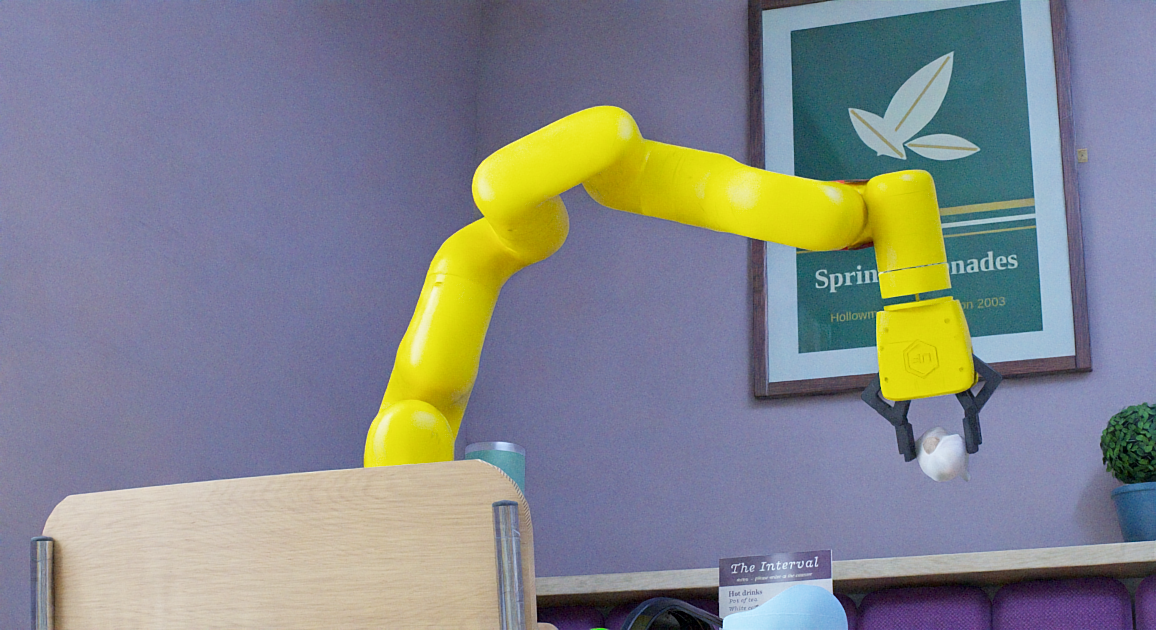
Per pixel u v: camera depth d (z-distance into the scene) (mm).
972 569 2832
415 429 2097
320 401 2894
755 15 3399
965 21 3265
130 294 2440
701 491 3202
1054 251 3092
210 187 2652
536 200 2126
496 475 1382
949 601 2878
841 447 3138
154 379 2473
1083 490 2978
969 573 2839
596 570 3227
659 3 3506
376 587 1396
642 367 3306
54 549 1531
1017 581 2901
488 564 1373
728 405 3230
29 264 2243
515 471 2298
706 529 3179
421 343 2149
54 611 1521
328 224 2974
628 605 3071
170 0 2596
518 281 3440
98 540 1506
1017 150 3164
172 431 2501
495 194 2129
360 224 3079
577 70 3526
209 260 2631
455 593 1377
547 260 3432
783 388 3176
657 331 3316
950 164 3199
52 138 2310
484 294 2180
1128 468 2831
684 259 3337
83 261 2348
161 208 2528
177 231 2560
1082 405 3017
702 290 3308
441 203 3385
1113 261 3067
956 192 3181
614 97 3481
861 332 3169
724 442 3213
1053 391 3040
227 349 2654
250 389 2702
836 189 2060
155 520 1480
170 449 2493
